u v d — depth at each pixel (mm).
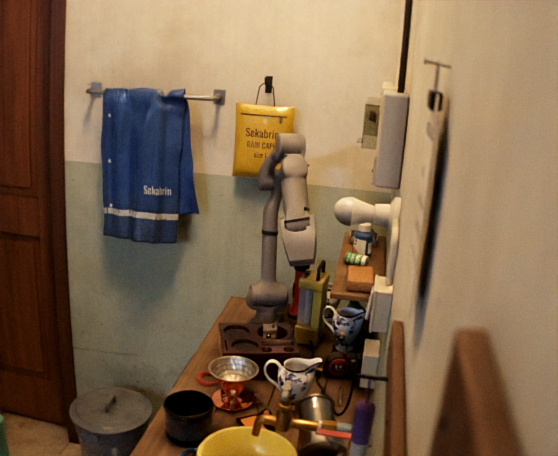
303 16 1855
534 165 218
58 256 2241
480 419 196
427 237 606
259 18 1879
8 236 2382
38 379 2554
